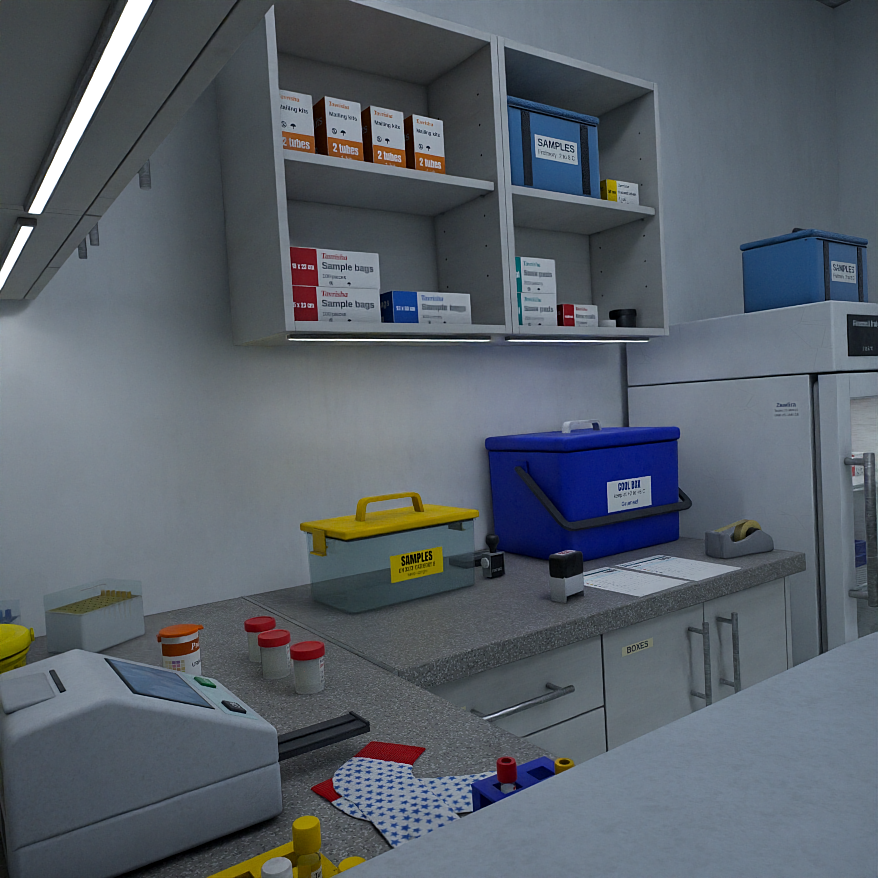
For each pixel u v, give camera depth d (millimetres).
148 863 604
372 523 1396
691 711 1479
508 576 1574
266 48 1279
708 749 246
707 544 1658
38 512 1324
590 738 1318
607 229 1999
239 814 646
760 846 191
